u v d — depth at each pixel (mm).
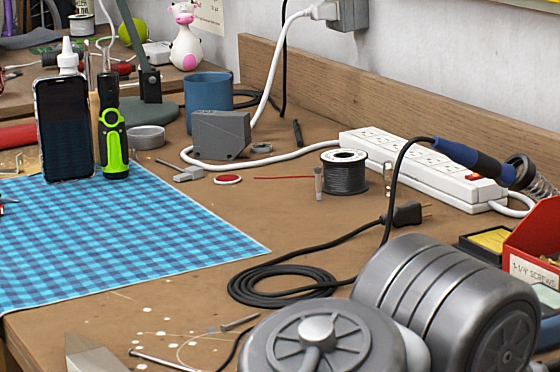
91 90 1626
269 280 1217
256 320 1122
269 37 2058
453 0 1548
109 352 1022
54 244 1345
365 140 1591
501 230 1286
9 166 1669
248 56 2065
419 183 1467
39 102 1539
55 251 1323
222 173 1589
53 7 3012
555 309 1026
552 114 1402
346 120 1788
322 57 1853
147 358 1044
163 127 1838
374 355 483
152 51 2286
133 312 1152
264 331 507
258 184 1534
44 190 1547
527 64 1430
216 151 1647
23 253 1321
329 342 484
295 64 1909
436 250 548
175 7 2197
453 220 1364
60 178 1571
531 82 1428
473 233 1282
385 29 1712
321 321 489
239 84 2103
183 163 1643
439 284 526
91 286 1218
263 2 2057
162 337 1093
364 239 1320
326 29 1870
